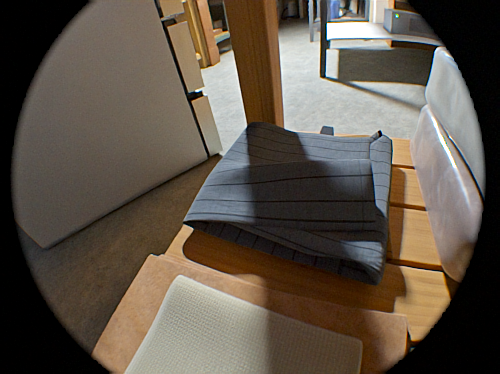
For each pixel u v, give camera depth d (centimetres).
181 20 183.7
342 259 23.3
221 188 32.3
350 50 176.4
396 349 14.6
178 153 71.4
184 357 16.9
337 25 157.4
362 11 241.7
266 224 26.9
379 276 20.1
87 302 45.4
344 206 24.7
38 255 58.4
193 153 74.9
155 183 71.7
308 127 87.7
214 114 113.5
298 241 24.3
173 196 69.5
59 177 52.2
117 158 60.0
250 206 29.0
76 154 52.5
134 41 48.1
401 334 15.5
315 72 140.3
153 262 25.5
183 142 70.5
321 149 36.8
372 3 181.8
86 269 52.8
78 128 50.0
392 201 29.6
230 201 30.3
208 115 71.1
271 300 20.2
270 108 46.8
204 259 28.0
